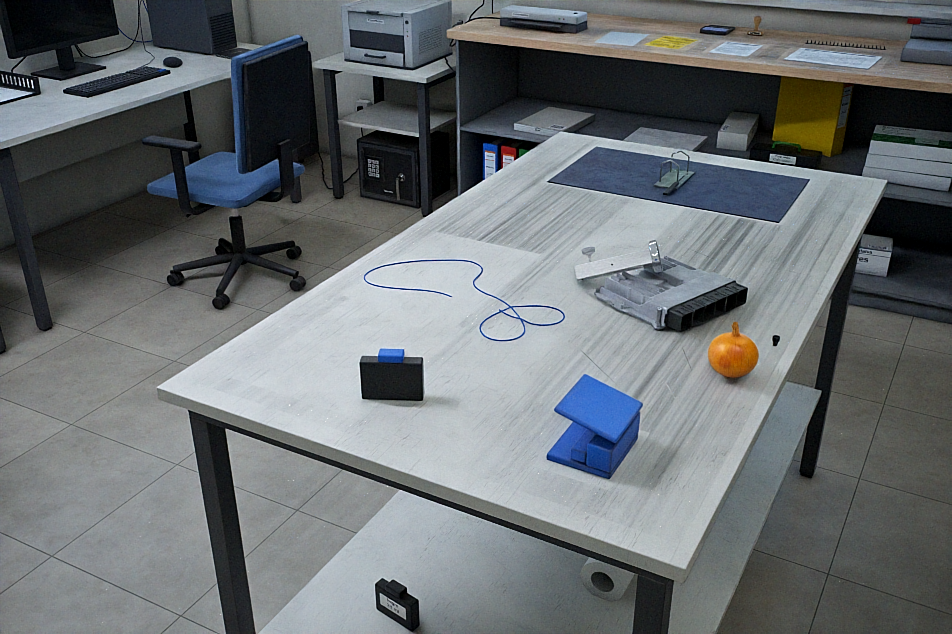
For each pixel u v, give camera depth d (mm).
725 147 4007
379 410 1529
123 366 3415
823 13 3937
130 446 2990
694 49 3746
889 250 3774
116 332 3635
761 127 4240
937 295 3674
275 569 2506
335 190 4836
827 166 3810
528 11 4083
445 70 4399
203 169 3867
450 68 4420
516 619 1945
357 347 1708
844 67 3471
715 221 2213
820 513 2694
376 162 4724
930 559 2533
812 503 2732
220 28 4381
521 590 2016
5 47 4129
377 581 2041
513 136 4202
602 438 1373
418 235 2151
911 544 2583
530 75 4673
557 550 2123
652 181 2441
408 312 1824
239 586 1808
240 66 3357
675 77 4332
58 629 2333
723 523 2201
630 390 1578
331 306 1848
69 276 4068
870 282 3776
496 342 1721
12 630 2333
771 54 3660
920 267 3894
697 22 4192
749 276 1956
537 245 2099
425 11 4365
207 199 3631
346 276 1965
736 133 3965
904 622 2340
